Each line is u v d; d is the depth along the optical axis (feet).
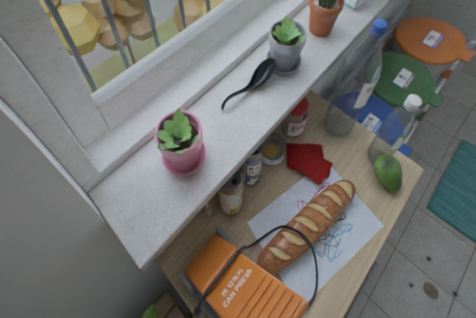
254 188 2.469
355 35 2.440
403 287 4.605
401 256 4.847
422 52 4.167
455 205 5.281
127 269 2.149
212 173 1.778
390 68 3.999
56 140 1.381
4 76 1.084
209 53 2.253
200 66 2.180
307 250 2.100
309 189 2.460
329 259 2.168
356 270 2.129
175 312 2.674
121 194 1.712
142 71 1.851
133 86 1.823
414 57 4.147
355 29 2.480
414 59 4.099
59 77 1.430
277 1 2.595
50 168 1.172
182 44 1.984
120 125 1.897
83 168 1.603
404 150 3.343
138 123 1.905
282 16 2.483
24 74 1.126
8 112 1.017
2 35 1.185
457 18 5.171
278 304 1.399
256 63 2.281
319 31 2.379
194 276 1.870
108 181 1.757
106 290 2.065
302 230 2.104
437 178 5.582
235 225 2.303
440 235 5.024
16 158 1.041
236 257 1.836
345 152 2.649
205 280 1.777
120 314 2.478
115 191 1.722
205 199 1.700
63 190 1.284
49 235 1.359
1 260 1.233
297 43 2.068
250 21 2.452
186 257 2.182
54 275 1.536
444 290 4.591
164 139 1.592
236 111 2.033
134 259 1.523
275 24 2.105
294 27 2.071
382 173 2.322
